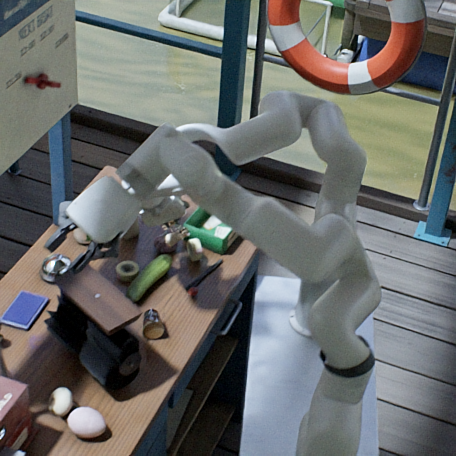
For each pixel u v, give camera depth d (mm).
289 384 2318
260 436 2187
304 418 1868
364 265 1736
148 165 1734
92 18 4161
